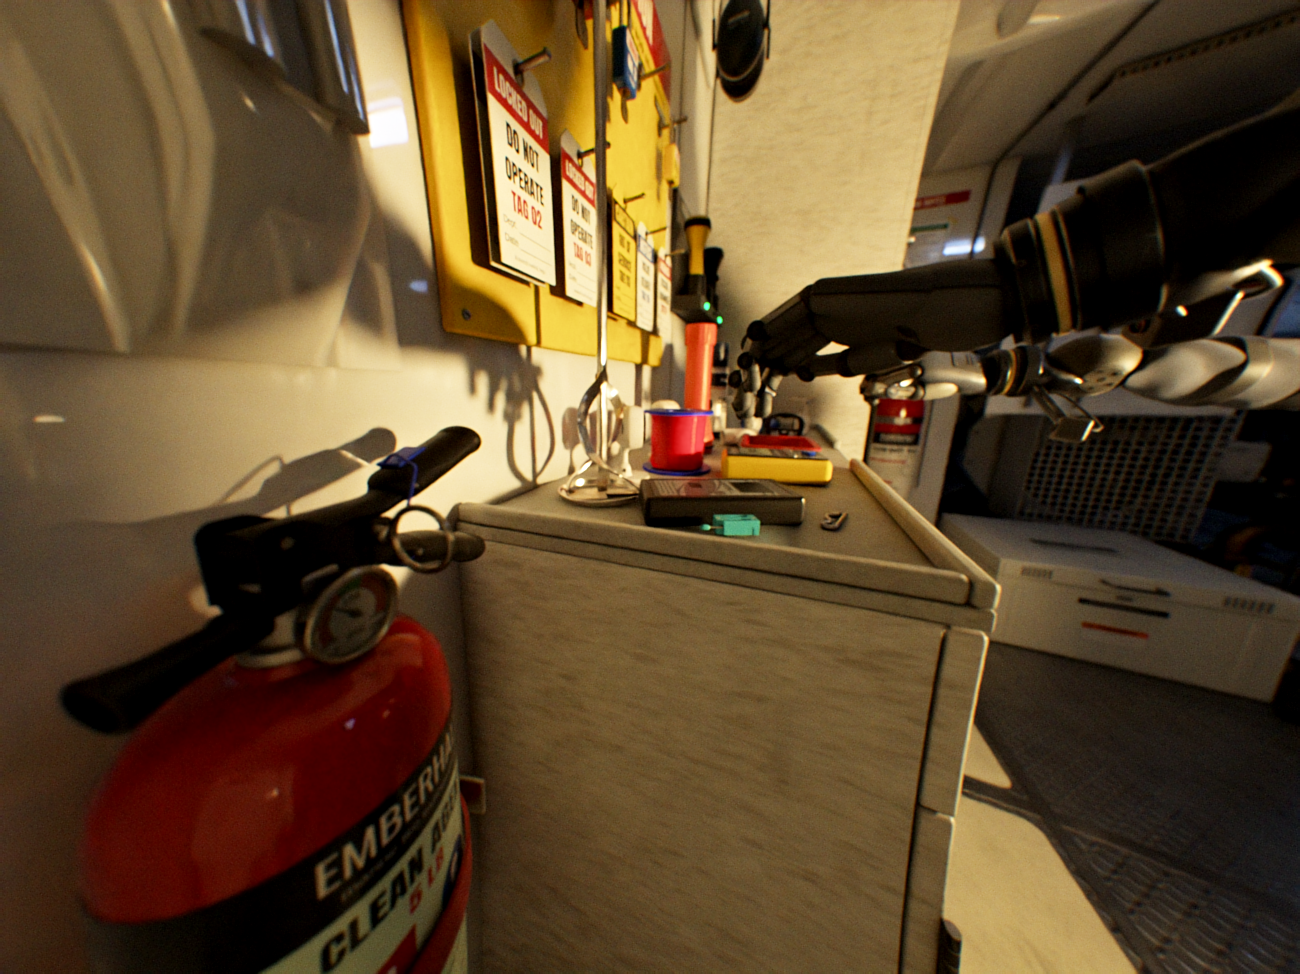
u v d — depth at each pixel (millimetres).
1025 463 2105
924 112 930
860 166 981
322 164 164
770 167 1041
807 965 292
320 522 161
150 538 173
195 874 128
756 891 295
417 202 271
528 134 317
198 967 134
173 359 174
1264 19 1282
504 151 293
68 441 155
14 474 147
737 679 266
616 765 318
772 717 263
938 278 205
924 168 1728
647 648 285
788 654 250
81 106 143
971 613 212
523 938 399
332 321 207
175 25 134
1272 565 2291
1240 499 2168
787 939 294
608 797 327
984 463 2372
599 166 339
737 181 1072
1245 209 151
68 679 162
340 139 169
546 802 354
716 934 316
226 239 156
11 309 143
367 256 239
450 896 199
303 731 140
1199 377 464
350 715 148
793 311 251
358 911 154
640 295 598
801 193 1030
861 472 481
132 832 127
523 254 320
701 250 841
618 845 334
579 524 284
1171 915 881
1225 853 1000
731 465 470
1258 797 1135
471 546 246
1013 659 1549
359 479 248
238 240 158
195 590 186
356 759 145
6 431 146
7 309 143
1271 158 147
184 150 140
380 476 197
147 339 163
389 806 156
